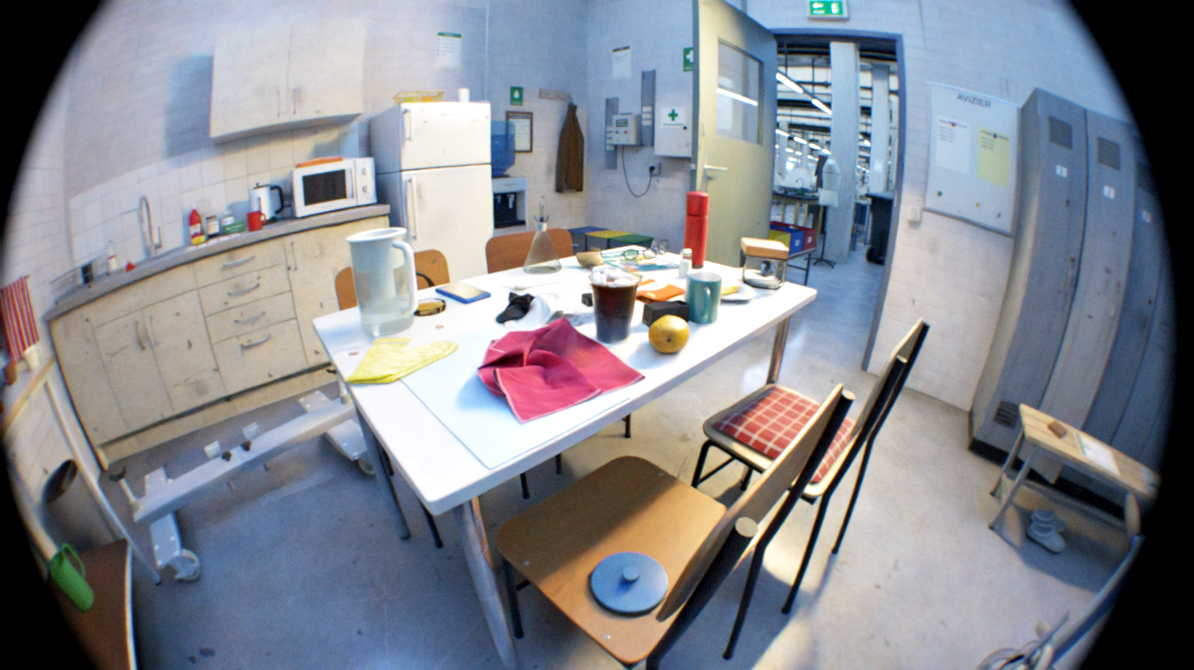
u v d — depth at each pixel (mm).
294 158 1947
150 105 1099
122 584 458
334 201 1880
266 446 1240
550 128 3169
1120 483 445
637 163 3149
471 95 2612
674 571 651
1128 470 450
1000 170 1288
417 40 2175
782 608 939
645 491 843
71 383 836
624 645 520
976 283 1601
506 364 687
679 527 747
